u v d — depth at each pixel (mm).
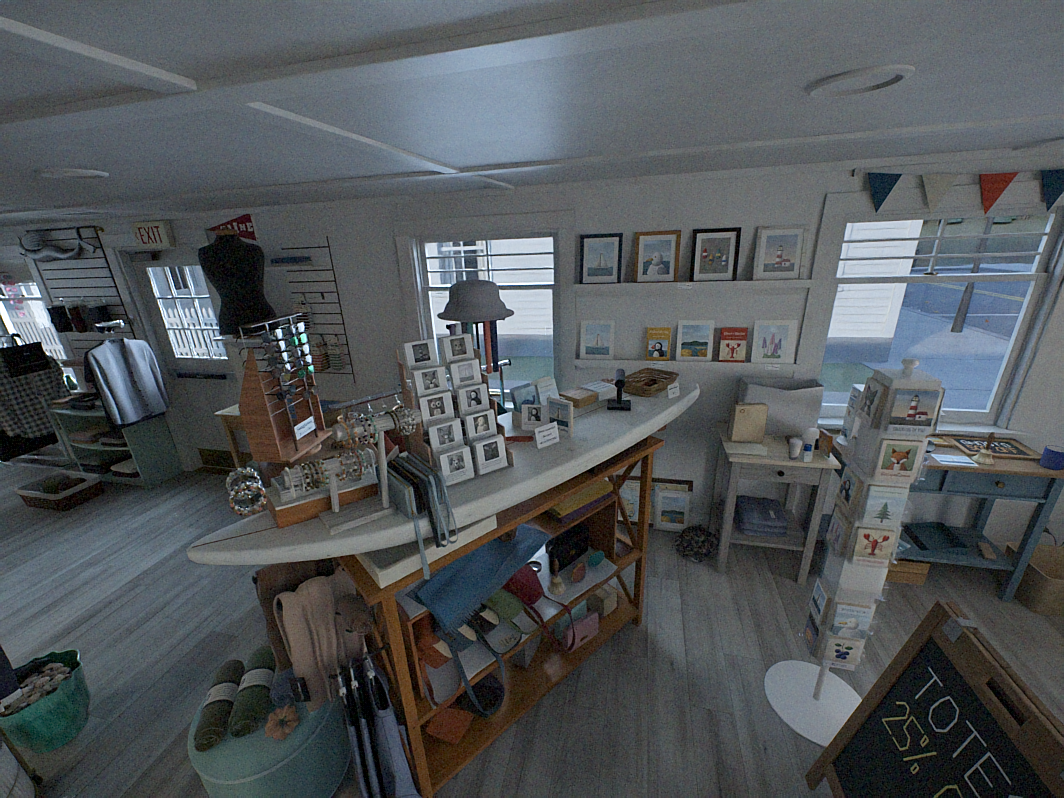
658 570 2753
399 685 1370
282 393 2121
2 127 932
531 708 1984
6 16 545
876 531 1535
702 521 3115
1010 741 1051
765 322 2564
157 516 3578
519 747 1835
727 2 566
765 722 1883
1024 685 1072
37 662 1927
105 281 3695
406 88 868
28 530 3475
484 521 1409
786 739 1817
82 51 622
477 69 788
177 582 2849
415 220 2854
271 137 1198
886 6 591
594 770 1744
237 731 1485
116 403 3580
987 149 2058
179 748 1893
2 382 3769
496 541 1753
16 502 3887
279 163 1568
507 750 1826
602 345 2825
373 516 1214
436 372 1403
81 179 1695
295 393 2209
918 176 2168
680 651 2218
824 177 2261
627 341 2810
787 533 2641
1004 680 1089
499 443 1442
